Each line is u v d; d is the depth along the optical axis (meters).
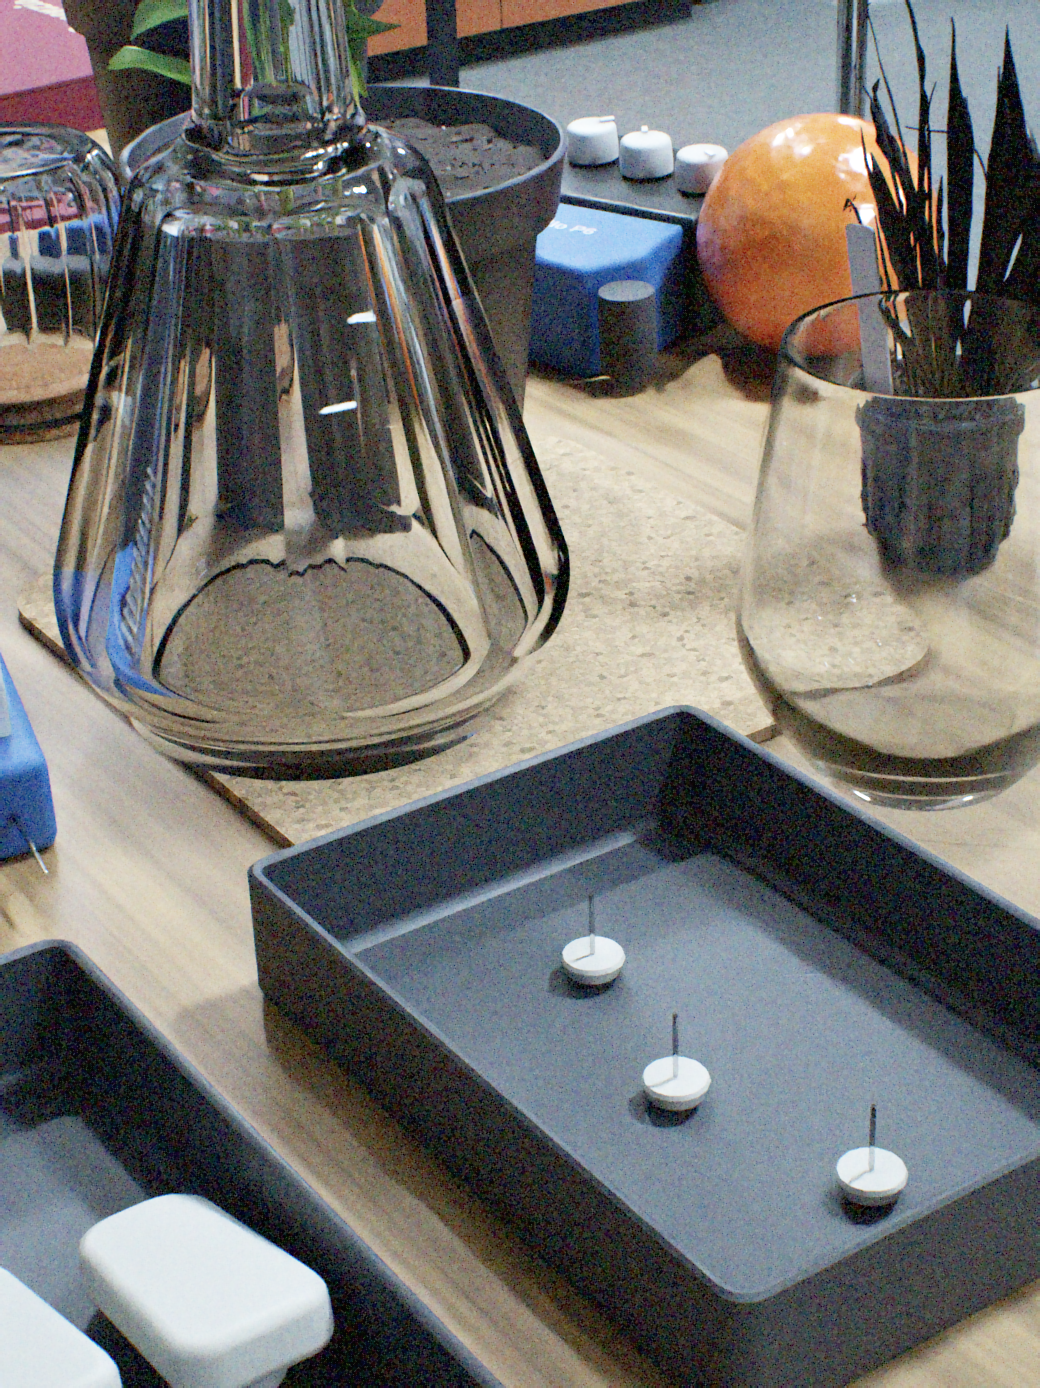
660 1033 0.534
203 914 0.585
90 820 0.624
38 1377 0.419
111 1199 0.493
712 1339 0.429
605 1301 0.458
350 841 0.555
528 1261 0.478
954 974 0.540
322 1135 0.513
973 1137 0.500
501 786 0.574
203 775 0.638
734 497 0.776
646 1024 0.537
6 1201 0.494
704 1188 0.490
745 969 0.553
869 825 0.550
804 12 4.912
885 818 0.611
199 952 0.572
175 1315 0.432
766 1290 0.422
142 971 0.566
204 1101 0.476
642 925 0.569
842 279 0.824
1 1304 0.443
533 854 0.588
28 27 1.220
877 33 4.754
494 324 0.732
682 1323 0.436
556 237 0.870
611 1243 0.449
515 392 0.757
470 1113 0.482
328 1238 0.443
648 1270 0.441
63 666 0.695
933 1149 0.497
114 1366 0.423
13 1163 0.504
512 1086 0.520
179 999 0.556
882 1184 0.480
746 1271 0.469
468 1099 0.481
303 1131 0.514
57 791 0.637
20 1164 0.504
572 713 0.653
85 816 0.625
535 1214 0.472
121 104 0.973
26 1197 0.495
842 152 0.823
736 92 4.440
